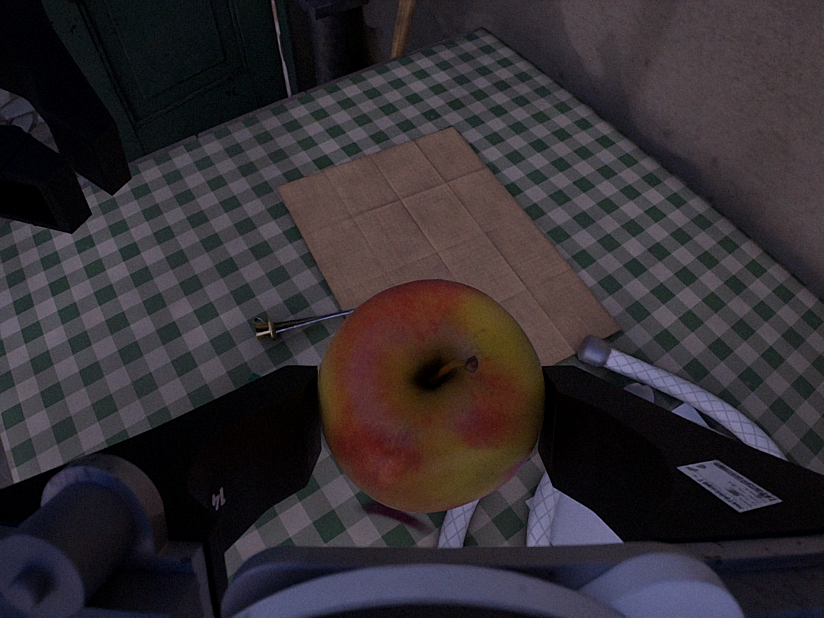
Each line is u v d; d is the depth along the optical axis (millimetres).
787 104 487
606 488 116
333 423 128
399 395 124
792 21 444
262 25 1457
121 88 1285
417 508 129
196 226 527
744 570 67
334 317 468
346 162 575
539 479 406
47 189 133
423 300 133
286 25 1425
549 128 623
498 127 620
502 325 133
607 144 612
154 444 99
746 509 76
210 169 570
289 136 601
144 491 68
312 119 617
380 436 121
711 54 528
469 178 568
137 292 483
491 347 128
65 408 421
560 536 384
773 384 454
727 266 523
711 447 97
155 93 1357
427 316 130
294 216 532
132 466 69
